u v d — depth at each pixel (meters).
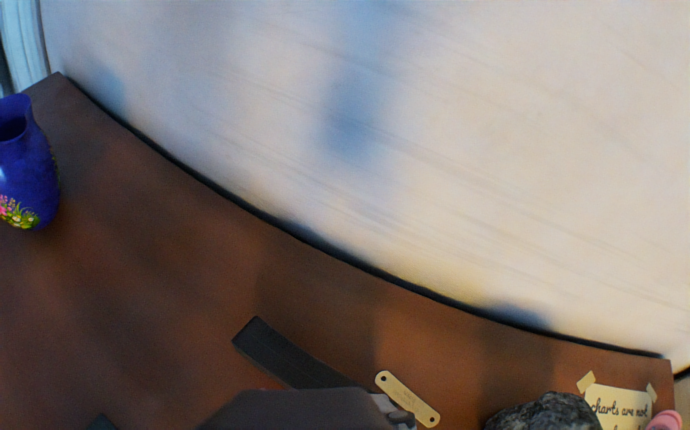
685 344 0.201
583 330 0.245
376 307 0.247
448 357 0.218
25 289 0.123
